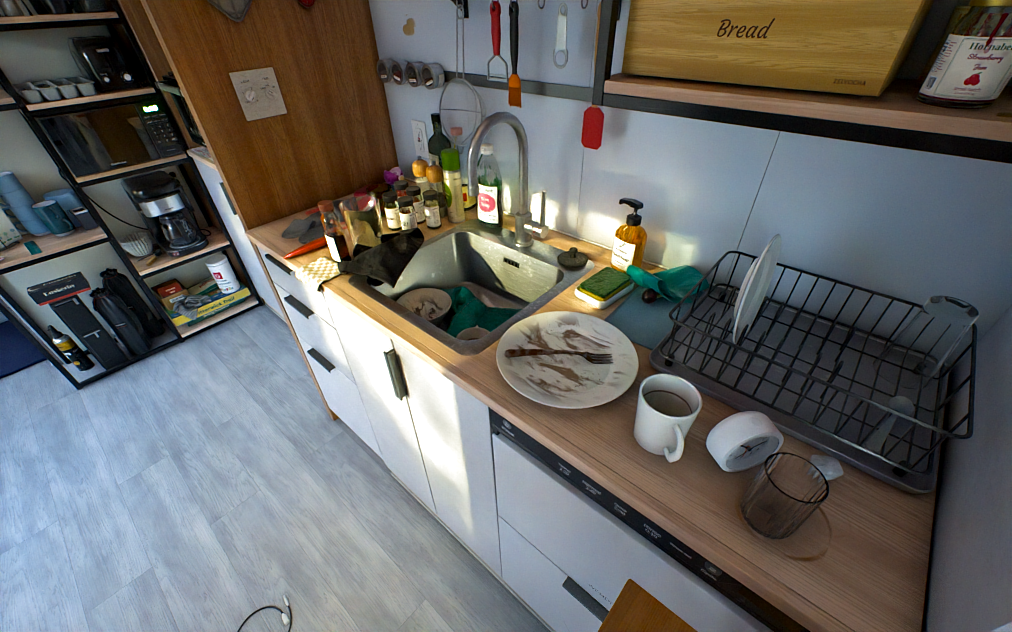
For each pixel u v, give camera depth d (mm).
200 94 1063
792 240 820
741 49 574
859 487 578
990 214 627
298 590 1333
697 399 591
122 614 1295
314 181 1367
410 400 1041
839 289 807
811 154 735
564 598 993
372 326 968
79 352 2110
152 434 1830
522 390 705
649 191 967
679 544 582
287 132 1248
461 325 1056
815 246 799
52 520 1538
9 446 1801
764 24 546
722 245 916
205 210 2380
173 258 2143
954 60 457
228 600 1317
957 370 723
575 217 1145
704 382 733
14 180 1767
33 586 1365
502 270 1195
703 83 632
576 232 1170
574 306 923
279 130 1230
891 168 675
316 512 1533
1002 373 576
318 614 1280
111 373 2124
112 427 1866
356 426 1603
